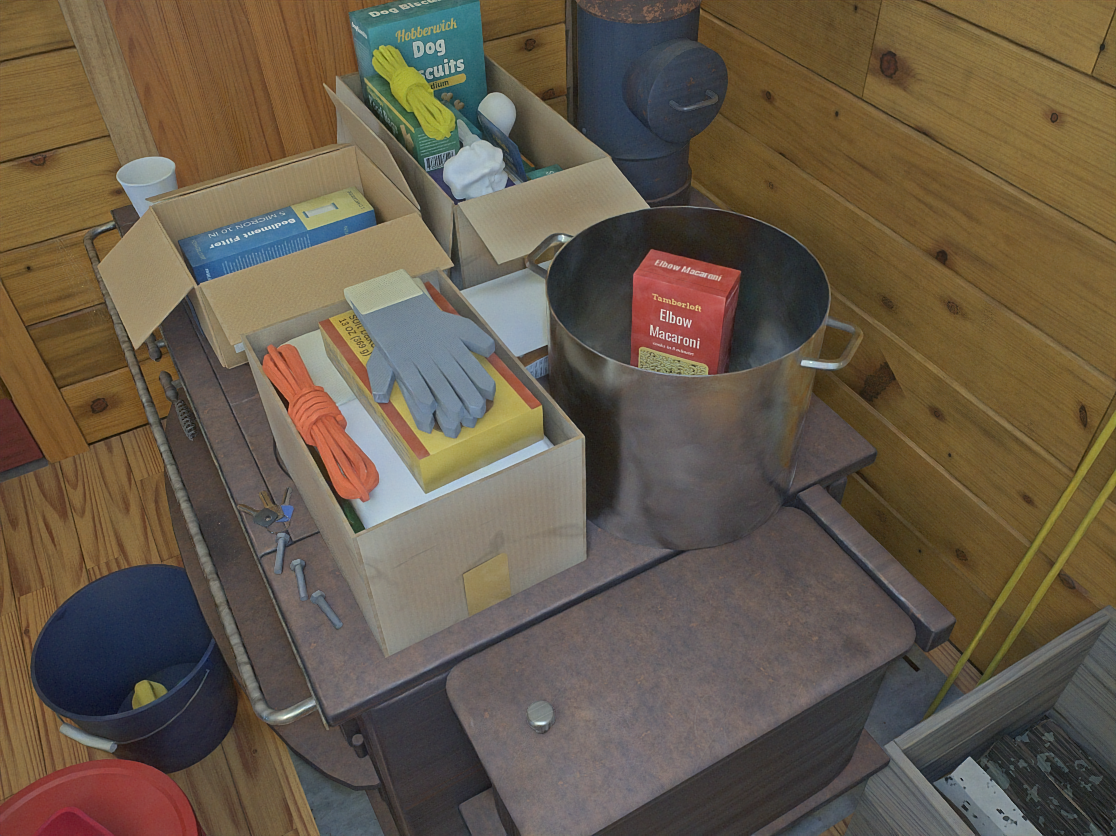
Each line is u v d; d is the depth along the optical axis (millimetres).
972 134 1377
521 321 1187
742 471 951
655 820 898
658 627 957
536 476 889
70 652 1662
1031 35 1239
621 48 1284
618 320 1141
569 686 913
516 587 984
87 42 1735
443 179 1289
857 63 1522
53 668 1612
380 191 1370
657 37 1272
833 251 1739
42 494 2182
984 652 1773
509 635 965
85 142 1882
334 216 1363
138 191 1421
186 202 1311
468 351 891
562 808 829
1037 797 1374
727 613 967
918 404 1686
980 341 1506
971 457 1617
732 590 987
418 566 881
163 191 1436
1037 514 1532
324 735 1265
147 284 1210
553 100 2358
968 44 1328
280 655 1353
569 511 950
